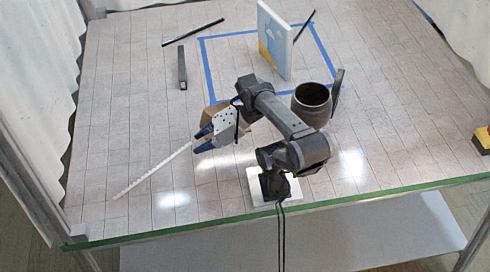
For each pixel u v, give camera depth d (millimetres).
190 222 1259
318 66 1701
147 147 1457
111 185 1358
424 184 1325
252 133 1480
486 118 1482
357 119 1504
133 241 1287
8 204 2315
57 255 2105
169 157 1410
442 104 1535
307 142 937
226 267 1780
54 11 1604
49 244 1215
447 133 1445
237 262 1792
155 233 1259
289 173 1348
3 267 2074
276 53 1638
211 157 1417
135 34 1895
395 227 1869
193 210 1285
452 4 1713
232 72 1698
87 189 1352
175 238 1877
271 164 1177
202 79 1677
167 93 1632
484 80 1584
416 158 1380
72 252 1271
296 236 1860
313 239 1847
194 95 1619
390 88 1601
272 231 1881
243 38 1843
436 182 1329
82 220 1278
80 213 1294
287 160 993
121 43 1855
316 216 1921
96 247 1278
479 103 1531
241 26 1902
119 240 1252
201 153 1430
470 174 1331
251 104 1149
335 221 1901
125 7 2013
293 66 1707
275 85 1637
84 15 1988
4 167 1009
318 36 1831
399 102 1551
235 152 1427
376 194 1318
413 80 1625
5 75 1101
